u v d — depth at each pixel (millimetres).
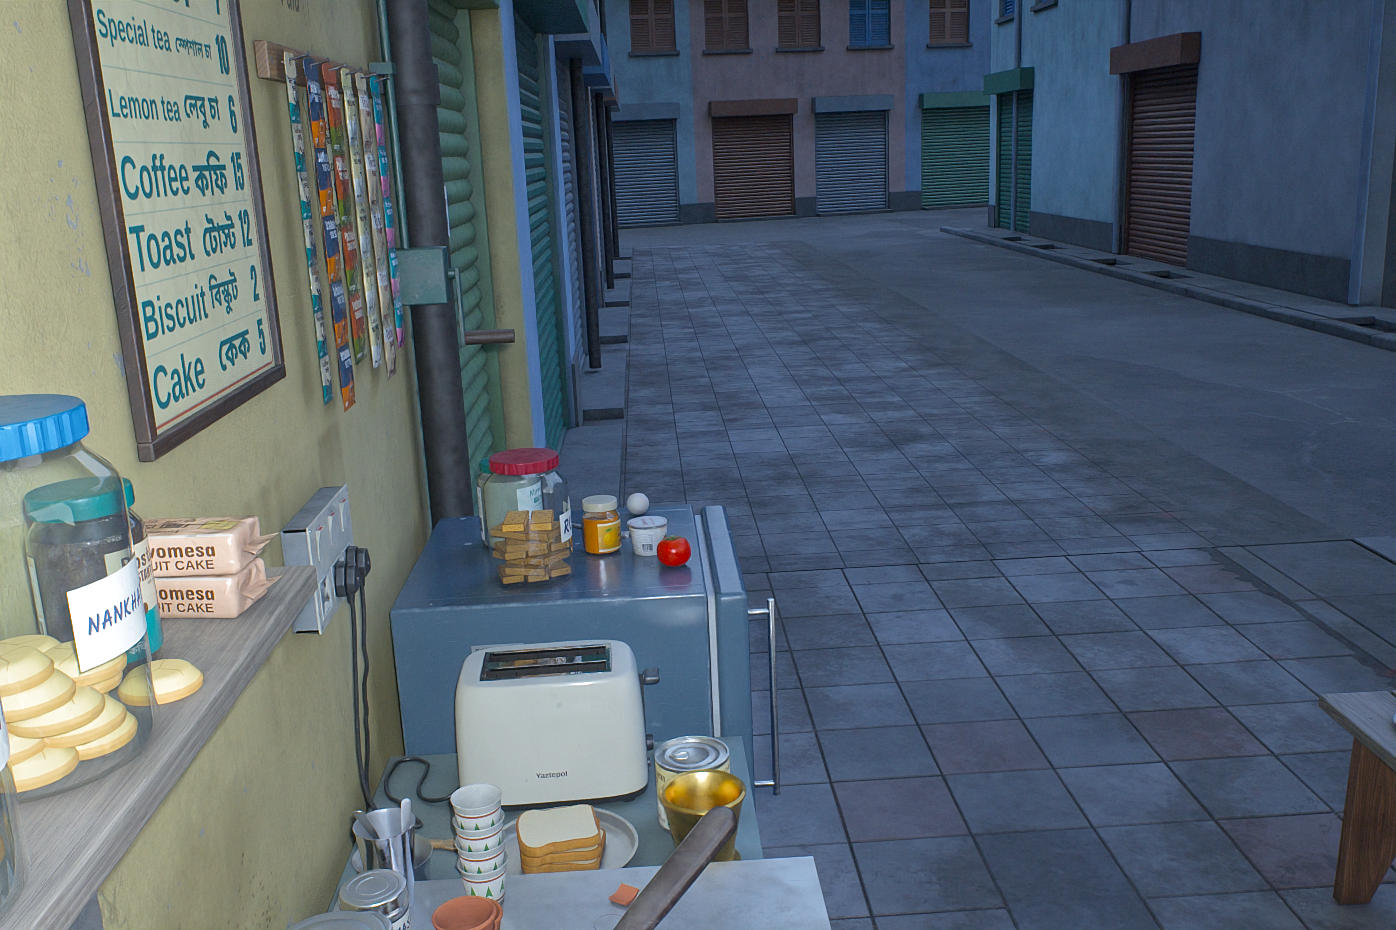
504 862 1440
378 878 1361
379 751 1964
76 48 1016
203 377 1255
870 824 3107
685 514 2328
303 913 1520
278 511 1507
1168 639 4142
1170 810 3110
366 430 1994
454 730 1952
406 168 2254
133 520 840
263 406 1470
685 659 1940
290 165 1640
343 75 1853
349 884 1353
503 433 4635
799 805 3214
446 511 2408
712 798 1619
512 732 1713
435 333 2326
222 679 814
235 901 1288
